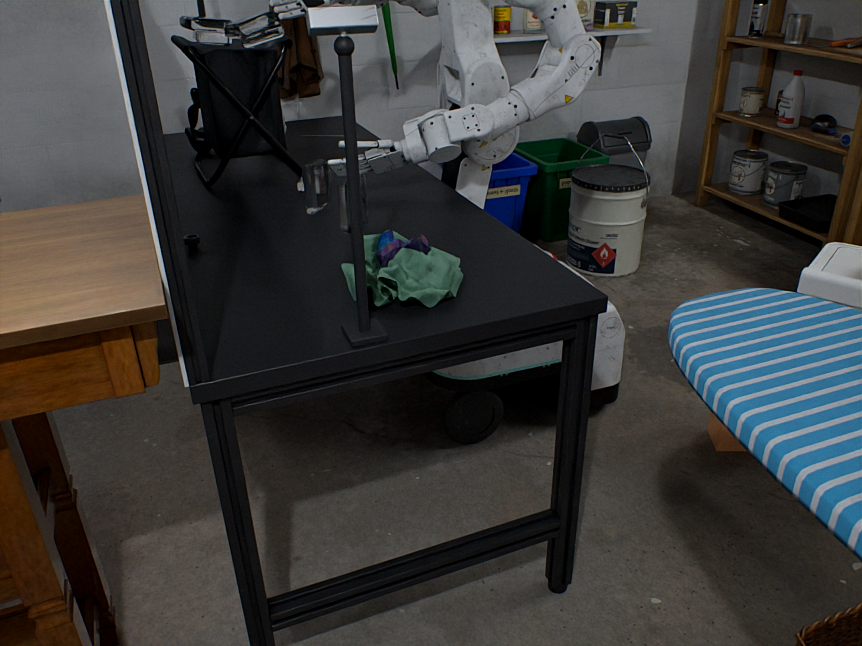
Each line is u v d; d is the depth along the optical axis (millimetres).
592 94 3614
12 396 879
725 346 829
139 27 821
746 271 3126
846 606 1565
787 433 683
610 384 2150
